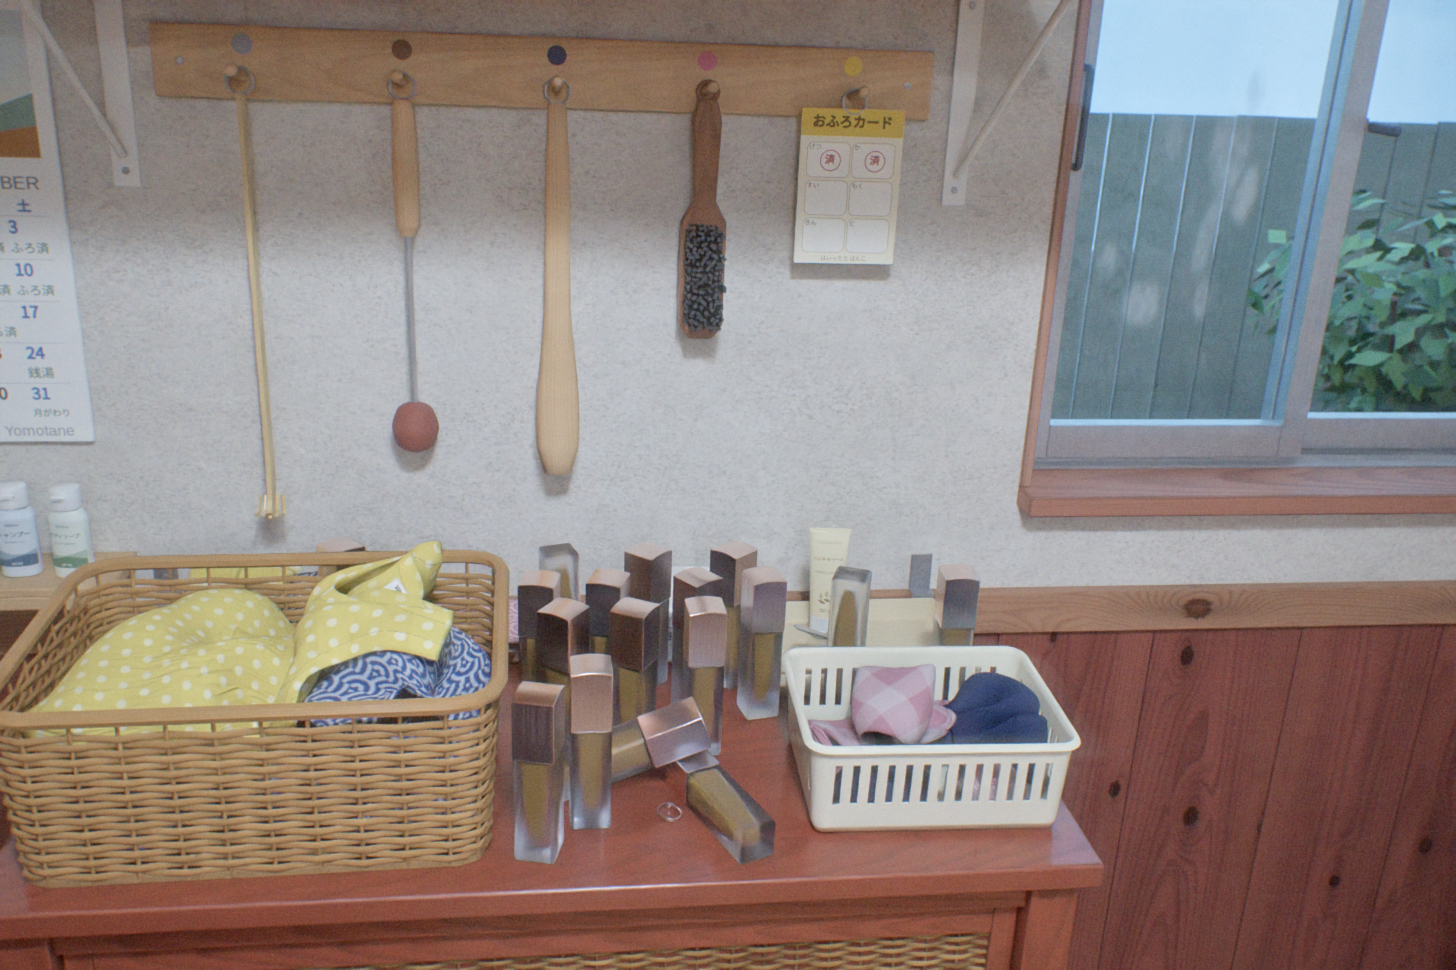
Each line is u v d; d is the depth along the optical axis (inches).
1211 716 62.32
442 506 54.33
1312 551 60.27
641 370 53.41
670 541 56.13
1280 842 65.41
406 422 50.88
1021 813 41.90
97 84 47.29
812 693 46.61
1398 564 61.08
